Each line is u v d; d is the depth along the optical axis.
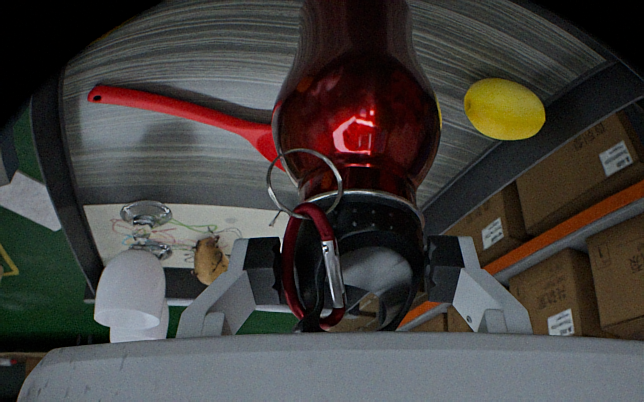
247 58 0.251
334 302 0.142
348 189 0.136
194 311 0.125
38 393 0.104
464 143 0.374
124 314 0.513
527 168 0.333
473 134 0.356
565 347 0.109
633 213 0.765
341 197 0.137
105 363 0.108
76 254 0.480
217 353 0.109
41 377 0.106
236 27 0.207
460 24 0.203
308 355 0.108
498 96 0.248
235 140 0.370
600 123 0.793
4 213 1.428
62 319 3.317
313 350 0.108
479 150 0.382
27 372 3.774
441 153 0.396
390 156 0.142
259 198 0.491
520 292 1.208
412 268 0.151
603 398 0.102
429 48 0.241
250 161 0.410
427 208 0.511
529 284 1.166
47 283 2.473
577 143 0.907
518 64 0.240
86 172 0.369
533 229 1.164
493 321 0.121
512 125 0.264
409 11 0.164
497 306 0.125
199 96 0.292
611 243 0.856
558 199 1.033
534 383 0.104
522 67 0.242
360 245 0.139
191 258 0.651
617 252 0.842
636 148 0.709
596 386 0.103
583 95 0.240
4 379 4.011
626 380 0.104
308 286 0.145
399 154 0.143
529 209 1.166
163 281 0.482
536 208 1.134
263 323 3.829
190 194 0.465
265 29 0.216
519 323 0.121
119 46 0.181
